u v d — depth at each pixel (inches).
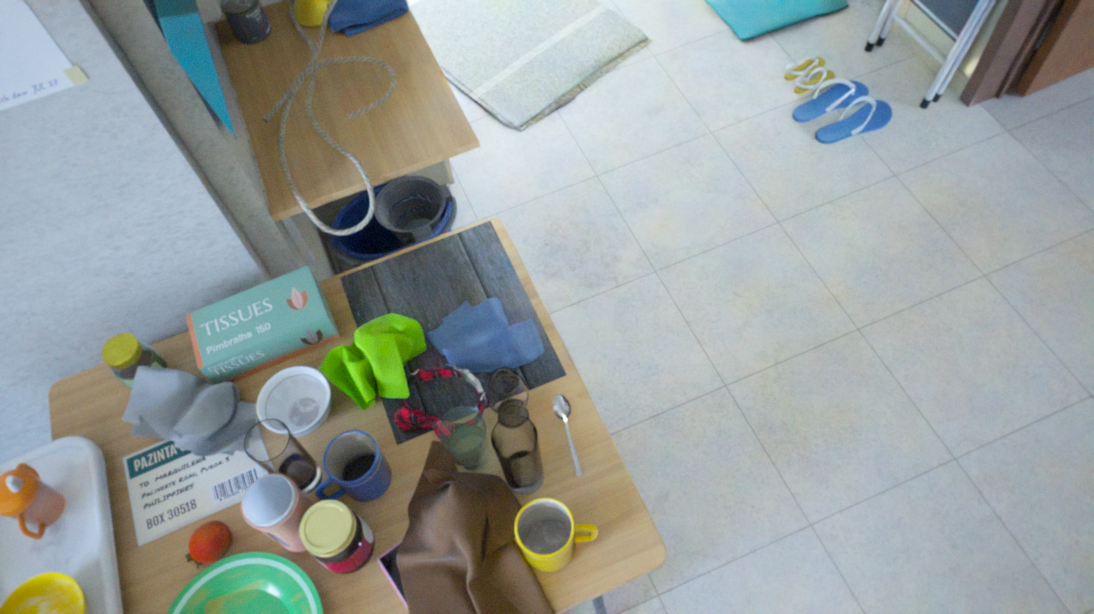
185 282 53.80
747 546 73.15
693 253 90.46
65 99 40.27
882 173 94.10
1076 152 93.30
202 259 52.73
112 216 47.13
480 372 51.92
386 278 56.46
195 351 51.16
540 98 104.84
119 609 44.67
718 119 100.72
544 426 49.61
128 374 52.46
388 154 56.27
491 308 53.30
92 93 40.57
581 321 87.06
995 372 79.93
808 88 100.97
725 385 81.67
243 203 52.37
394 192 86.26
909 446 76.73
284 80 61.21
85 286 50.63
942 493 74.15
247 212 53.13
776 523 74.01
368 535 44.62
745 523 74.25
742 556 72.73
